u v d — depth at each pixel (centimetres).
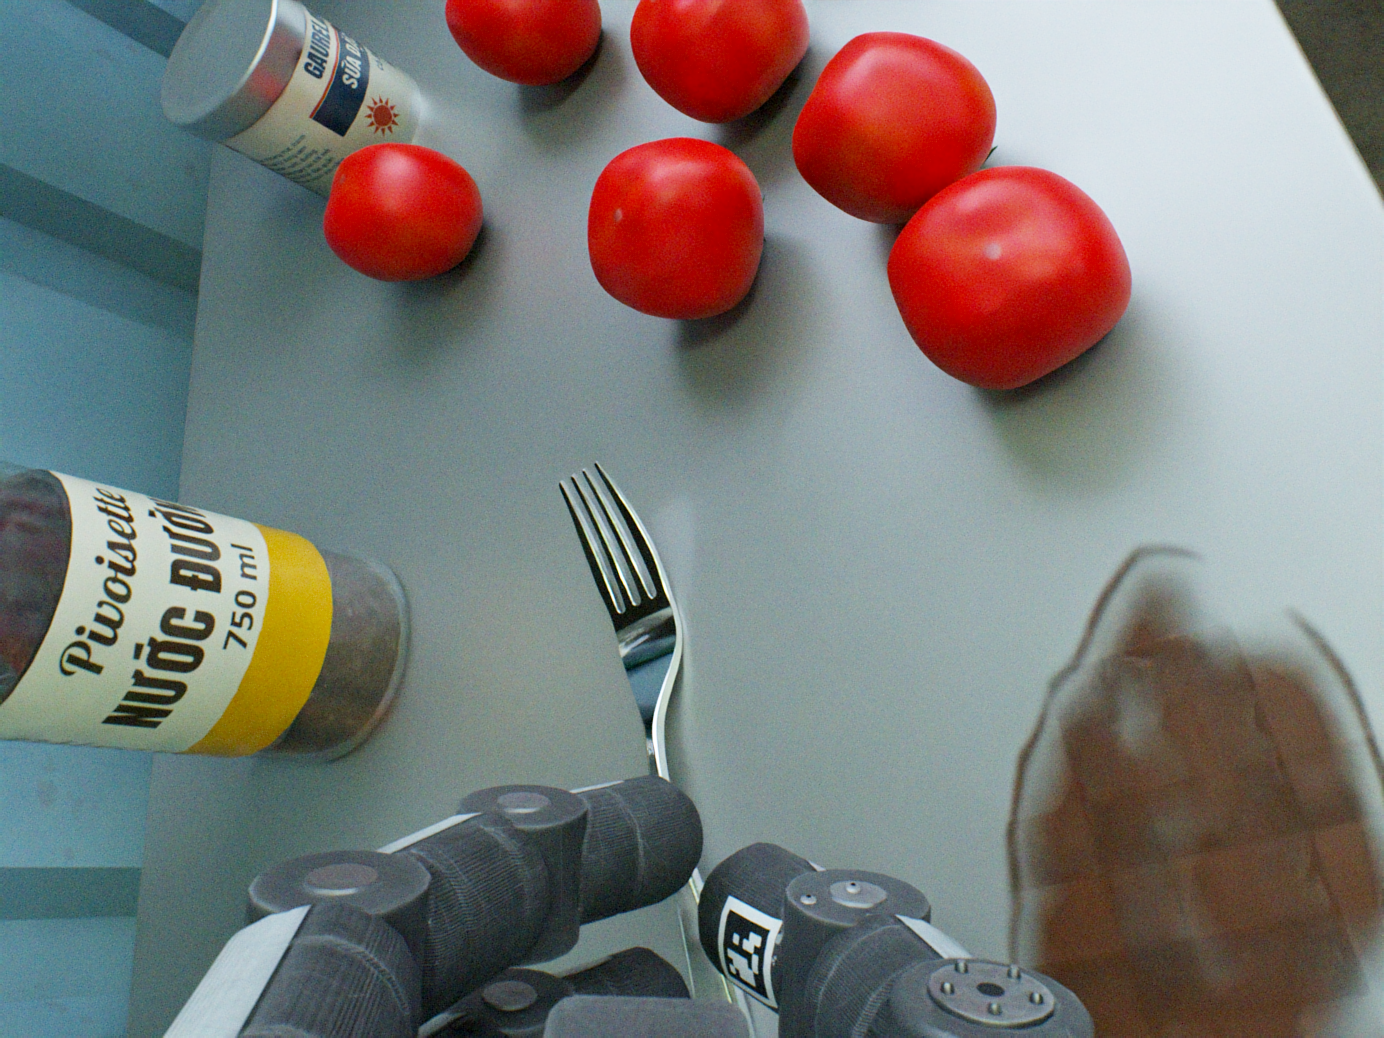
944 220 31.6
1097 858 29.1
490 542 44.4
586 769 38.3
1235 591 29.7
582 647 40.2
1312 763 27.3
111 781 59.4
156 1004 45.0
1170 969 27.4
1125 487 32.1
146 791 60.7
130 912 59.6
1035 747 30.9
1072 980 28.4
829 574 36.1
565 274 47.7
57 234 72.1
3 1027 52.2
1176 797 28.6
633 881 19.7
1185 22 36.4
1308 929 26.2
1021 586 32.7
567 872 18.9
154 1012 44.9
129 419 68.7
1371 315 30.3
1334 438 29.7
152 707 36.9
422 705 43.2
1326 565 28.8
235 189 65.0
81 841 57.1
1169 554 30.9
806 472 37.9
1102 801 29.5
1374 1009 25.1
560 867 18.7
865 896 19.8
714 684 36.9
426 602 45.1
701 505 39.7
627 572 40.4
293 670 40.2
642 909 35.3
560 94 52.2
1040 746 30.8
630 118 49.0
